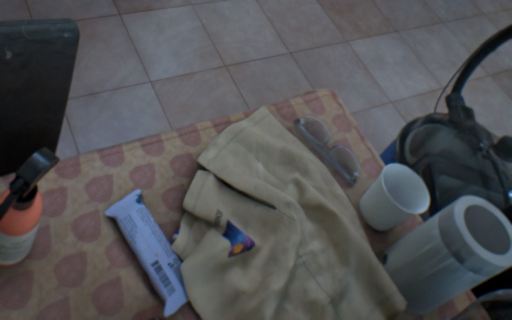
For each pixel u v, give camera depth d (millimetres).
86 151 1704
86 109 1798
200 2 2296
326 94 1128
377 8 2655
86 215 818
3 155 919
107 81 1893
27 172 636
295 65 2229
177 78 1996
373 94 2262
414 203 944
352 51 2395
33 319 718
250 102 2030
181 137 954
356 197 988
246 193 899
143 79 1946
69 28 807
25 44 788
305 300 835
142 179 881
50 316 725
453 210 792
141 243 800
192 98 1959
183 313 776
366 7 2633
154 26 2126
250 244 841
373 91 2273
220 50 2153
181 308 779
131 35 2061
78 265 773
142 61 1997
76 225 805
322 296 837
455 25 2760
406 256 855
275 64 2197
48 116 900
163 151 925
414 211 931
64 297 743
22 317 716
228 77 2075
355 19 2547
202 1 2303
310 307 829
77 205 824
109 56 1965
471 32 2763
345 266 870
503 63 2675
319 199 921
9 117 865
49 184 831
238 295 801
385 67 2394
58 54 822
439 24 2725
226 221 835
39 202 686
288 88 2135
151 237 810
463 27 2770
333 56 2336
